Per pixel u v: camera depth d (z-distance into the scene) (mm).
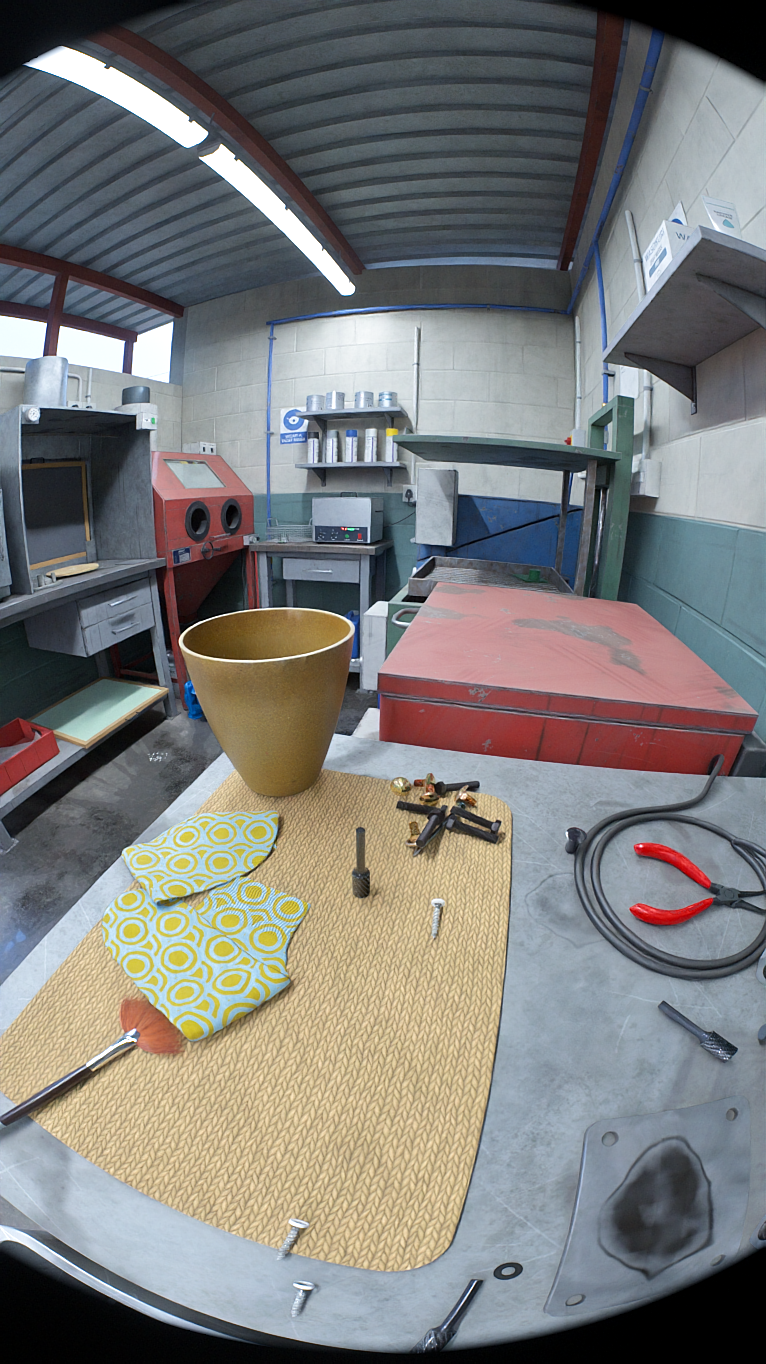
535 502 1700
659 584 964
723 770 457
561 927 255
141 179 759
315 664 317
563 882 296
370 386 2267
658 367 667
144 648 2719
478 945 245
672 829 337
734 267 245
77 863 1214
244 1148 107
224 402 2493
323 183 1067
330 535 2308
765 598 500
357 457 2464
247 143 657
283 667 303
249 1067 157
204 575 2491
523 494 2319
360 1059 168
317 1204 78
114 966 203
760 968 169
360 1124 129
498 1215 68
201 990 194
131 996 183
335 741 493
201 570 2421
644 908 245
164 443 2507
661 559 951
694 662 586
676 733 458
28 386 1247
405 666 546
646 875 290
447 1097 144
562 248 1474
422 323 2032
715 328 432
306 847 332
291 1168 99
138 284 1771
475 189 1087
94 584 1550
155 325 2488
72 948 209
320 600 2891
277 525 2570
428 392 2210
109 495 1891
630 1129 101
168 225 1197
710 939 216
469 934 254
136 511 1888
